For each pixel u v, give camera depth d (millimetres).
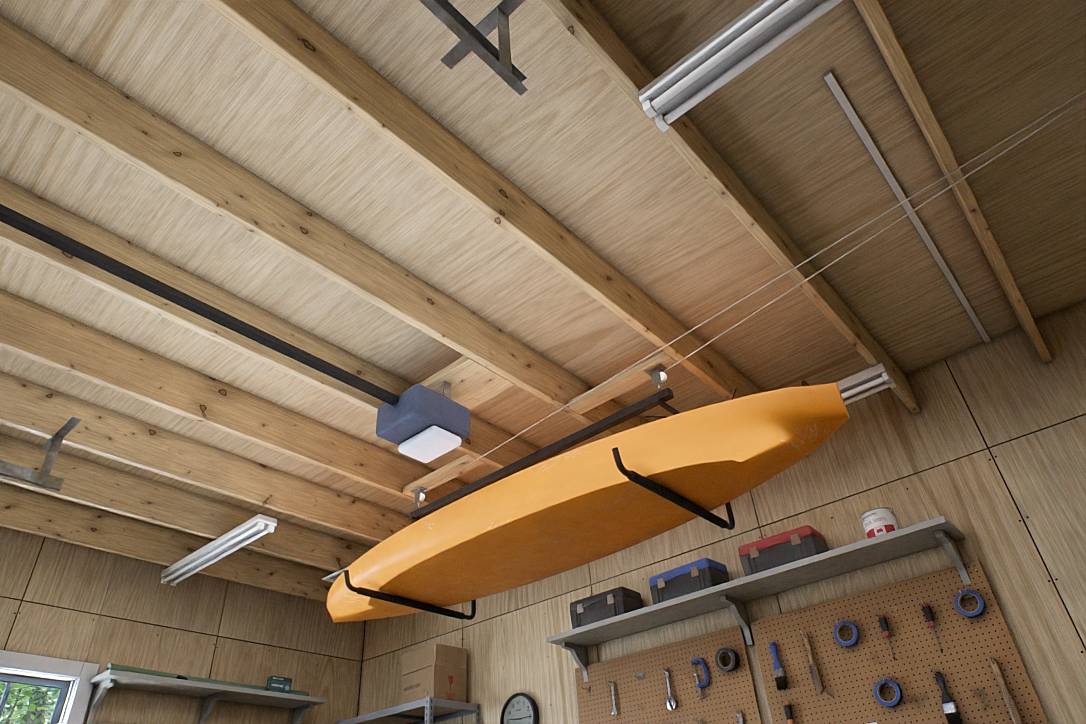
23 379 3254
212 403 3273
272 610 5320
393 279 2735
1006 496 3135
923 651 3080
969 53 2192
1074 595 2822
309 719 5163
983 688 2878
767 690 3459
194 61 2066
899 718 3034
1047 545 2955
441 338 2831
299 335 3054
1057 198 2718
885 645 3192
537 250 2465
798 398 2433
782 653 3486
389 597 3423
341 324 3078
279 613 5352
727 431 2456
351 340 3172
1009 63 2228
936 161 2537
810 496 3755
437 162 2164
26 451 3677
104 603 4475
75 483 3793
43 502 4171
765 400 2456
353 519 4353
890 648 3149
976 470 3262
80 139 2252
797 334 3336
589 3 1979
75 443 3311
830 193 2633
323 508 4220
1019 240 2899
